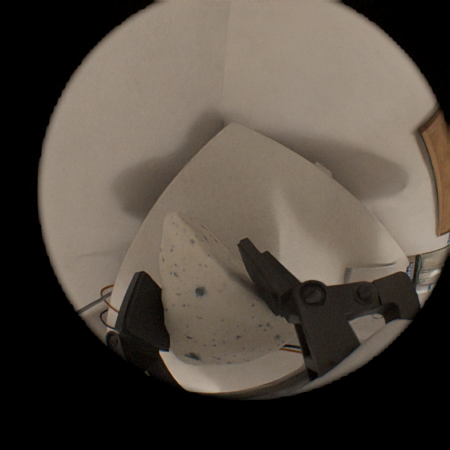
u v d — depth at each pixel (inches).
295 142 9.01
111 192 3.55
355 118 4.53
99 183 2.69
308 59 3.28
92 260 2.18
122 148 3.37
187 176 4.98
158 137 5.24
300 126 7.52
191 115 6.62
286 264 4.19
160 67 2.47
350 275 3.81
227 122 10.73
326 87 4.19
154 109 3.89
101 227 3.14
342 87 3.60
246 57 4.52
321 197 5.78
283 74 4.80
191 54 3.06
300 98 5.71
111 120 2.14
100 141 2.08
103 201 3.13
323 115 5.81
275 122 8.36
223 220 4.54
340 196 6.12
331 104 4.88
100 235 3.06
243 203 4.95
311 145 8.35
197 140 9.06
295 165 6.29
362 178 7.37
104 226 3.36
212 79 5.74
